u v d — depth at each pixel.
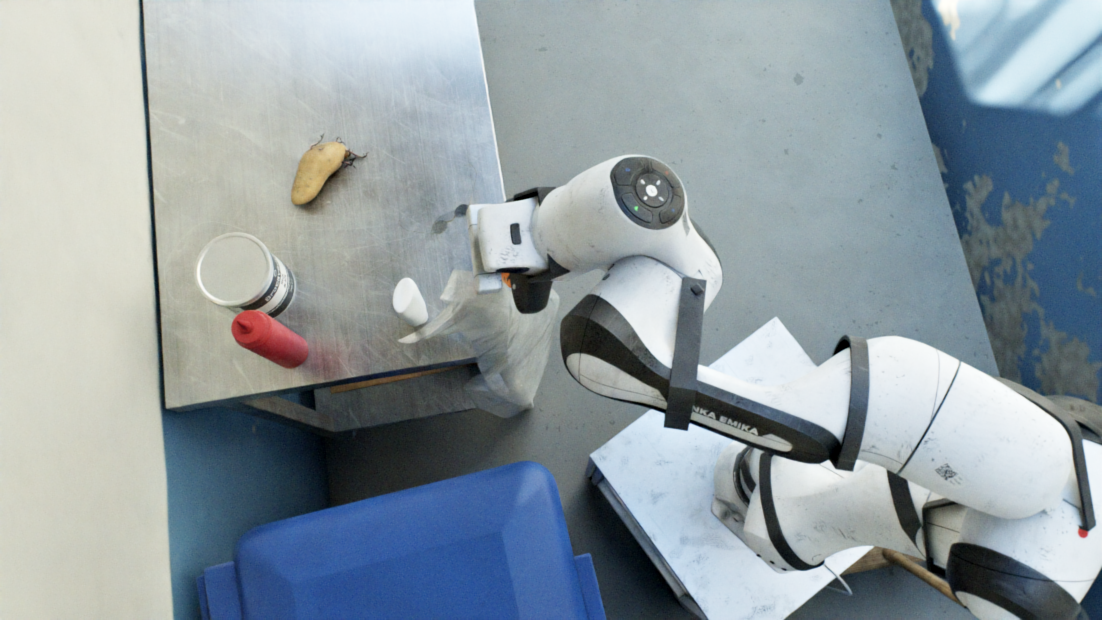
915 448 0.684
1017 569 0.684
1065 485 0.695
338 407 1.905
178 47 1.387
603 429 2.084
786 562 0.992
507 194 2.234
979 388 0.668
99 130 1.213
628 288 0.738
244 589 1.170
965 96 2.046
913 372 0.676
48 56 1.110
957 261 2.175
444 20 1.392
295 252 1.300
